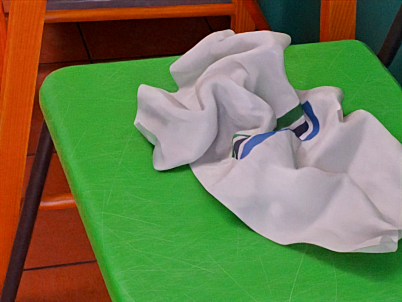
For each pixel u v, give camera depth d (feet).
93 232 2.748
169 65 3.367
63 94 3.179
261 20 5.304
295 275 2.667
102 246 2.691
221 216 2.816
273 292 2.611
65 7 5.694
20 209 4.180
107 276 2.639
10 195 4.108
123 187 2.867
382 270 2.717
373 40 4.701
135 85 3.258
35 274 4.671
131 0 5.787
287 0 5.655
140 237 2.716
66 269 4.717
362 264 2.727
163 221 2.775
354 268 2.711
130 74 3.303
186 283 2.603
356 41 3.611
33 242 4.831
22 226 3.822
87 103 3.156
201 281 2.614
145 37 6.331
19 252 3.891
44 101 3.180
